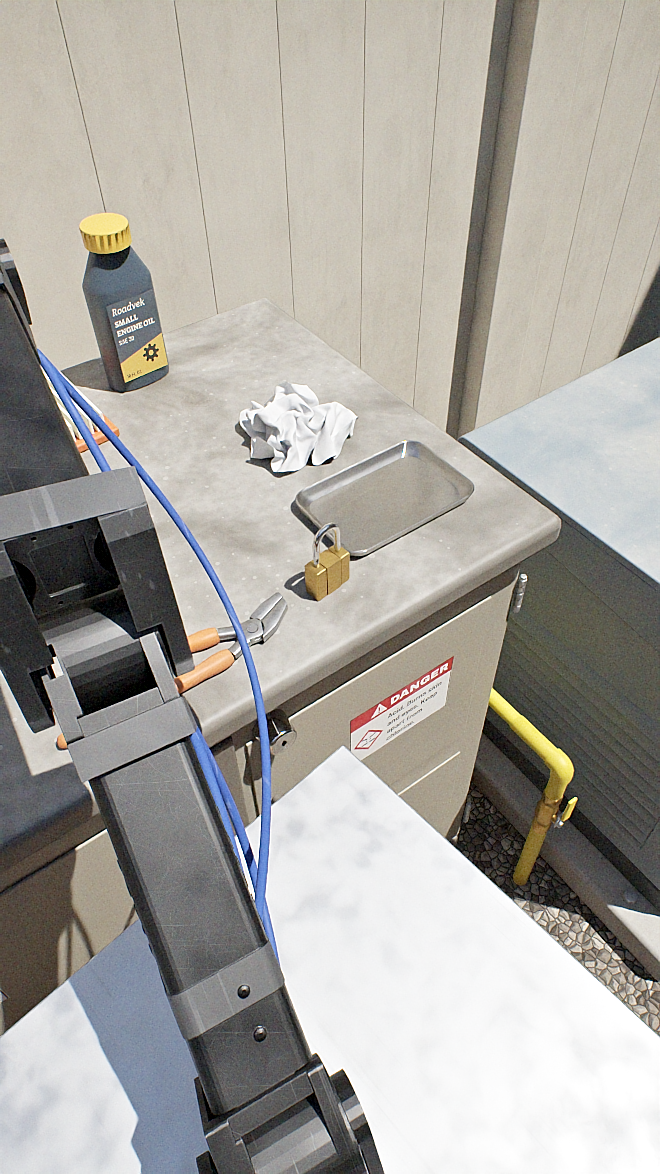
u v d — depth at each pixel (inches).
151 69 41.91
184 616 31.24
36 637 14.38
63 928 32.52
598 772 52.79
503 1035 20.70
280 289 54.87
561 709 53.13
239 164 47.76
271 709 29.70
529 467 46.65
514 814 61.32
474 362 70.78
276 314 46.19
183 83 43.23
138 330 39.39
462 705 43.54
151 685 16.16
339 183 52.60
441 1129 19.42
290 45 45.40
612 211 70.93
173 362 43.06
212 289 51.74
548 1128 19.42
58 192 42.79
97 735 15.04
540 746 48.17
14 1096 20.04
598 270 74.94
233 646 29.59
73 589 15.31
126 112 42.42
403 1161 19.03
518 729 49.14
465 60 52.74
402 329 64.26
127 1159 19.16
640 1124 19.46
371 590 31.99
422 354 67.51
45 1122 19.67
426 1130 19.41
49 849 28.78
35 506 13.89
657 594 41.18
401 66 50.25
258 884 18.44
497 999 21.24
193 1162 19.09
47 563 14.53
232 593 32.00
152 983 21.64
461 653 39.26
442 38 50.79
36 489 14.03
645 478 45.91
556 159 60.05
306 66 46.65
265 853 19.19
